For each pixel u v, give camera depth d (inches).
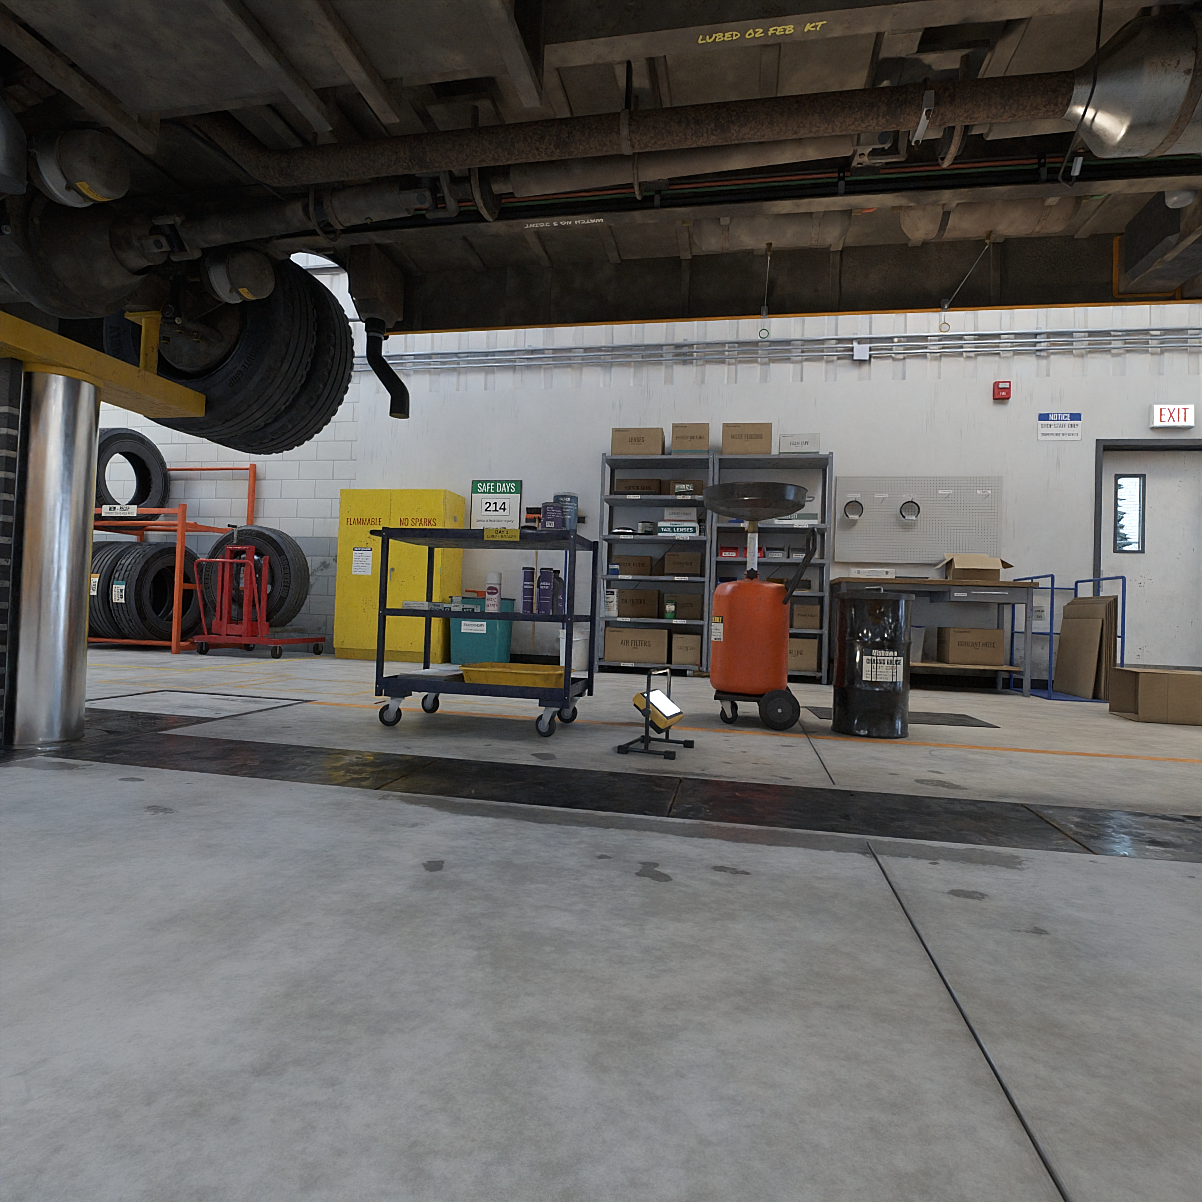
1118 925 49.90
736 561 237.79
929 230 101.04
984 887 56.60
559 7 70.29
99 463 264.54
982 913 51.45
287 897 49.96
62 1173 25.02
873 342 246.98
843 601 132.83
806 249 128.29
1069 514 233.37
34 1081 29.75
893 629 128.15
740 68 86.11
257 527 258.05
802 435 236.38
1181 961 44.59
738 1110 29.96
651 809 76.33
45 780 77.84
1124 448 234.70
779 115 72.66
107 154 83.34
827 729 136.02
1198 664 230.44
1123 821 77.30
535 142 78.04
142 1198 24.17
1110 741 132.52
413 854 59.72
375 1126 28.22
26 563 96.08
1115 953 45.53
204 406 122.73
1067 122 75.73
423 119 87.94
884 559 243.46
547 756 101.83
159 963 40.10
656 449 244.36
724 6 67.03
